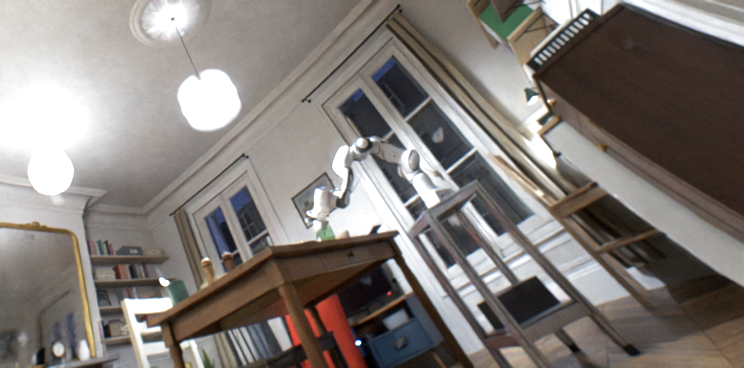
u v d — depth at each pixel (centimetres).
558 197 242.2
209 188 512.3
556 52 142.7
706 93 111.1
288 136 458.1
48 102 367.1
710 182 105.9
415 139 351.6
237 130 489.5
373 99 401.4
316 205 222.6
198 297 144.9
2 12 296.4
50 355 300.6
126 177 485.4
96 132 414.1
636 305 195.8
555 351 176.0
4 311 319.9
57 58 339.5
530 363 175.0
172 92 412.1
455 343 162.0
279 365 175.1
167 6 338.3
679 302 179.7
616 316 190.0
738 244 144.4
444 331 165.8
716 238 146.9
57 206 453.0
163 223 545.5
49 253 396.4
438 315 170.4
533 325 148.2
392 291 284.4
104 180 475.3
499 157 269.1
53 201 452.2
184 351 425.4
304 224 394.6
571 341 166.1
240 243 444.2
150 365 389.9
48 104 368.6
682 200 138.5
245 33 393.7
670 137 112.1
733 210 102.9
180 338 148.9
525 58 255.2
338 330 243.8
